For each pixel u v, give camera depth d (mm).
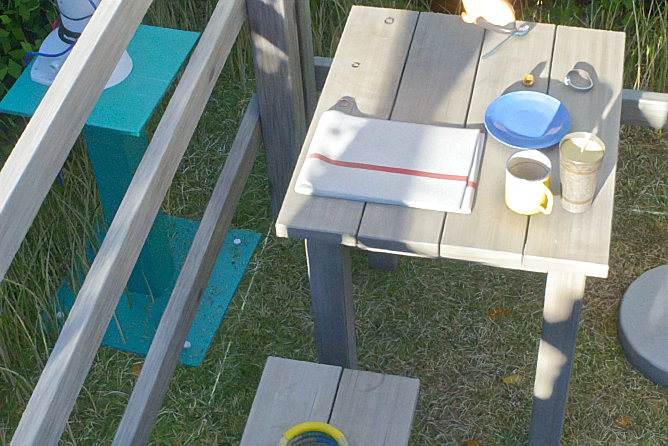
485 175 2230
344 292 2352
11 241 1669
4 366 2804
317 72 3048
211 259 2656
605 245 2093
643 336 2769
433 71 2451
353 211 2183
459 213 2165
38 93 2513
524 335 2873
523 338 2868
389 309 2961
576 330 2279
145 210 2201
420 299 2978
